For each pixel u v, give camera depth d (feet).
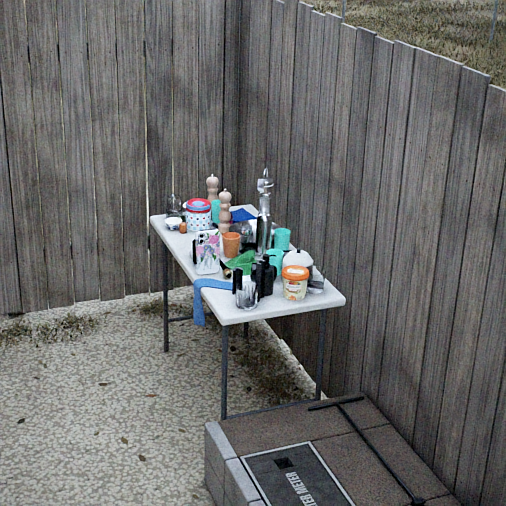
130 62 14.713
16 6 13.684
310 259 12.099
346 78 11.706
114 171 15.383
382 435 11.452
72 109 14.665
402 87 10.405
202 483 11.940
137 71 14.820
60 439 12.724
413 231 10.606
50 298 15.927
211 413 13.421
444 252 9.999
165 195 15.943
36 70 14.192
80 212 15.462
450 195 9.735
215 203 14.109
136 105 15.055
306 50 12.797
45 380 14.105
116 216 15.744
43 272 15.669
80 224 15.554
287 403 13.686
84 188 15.309
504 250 8.935
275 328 15.442
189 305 16.556
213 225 13.868
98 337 15.382
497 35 42.013
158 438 12.816
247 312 11.373
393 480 10.637
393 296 11.284
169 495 11.699
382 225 11.301
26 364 14.519
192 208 13.559
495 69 35.740
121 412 13.374
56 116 14.617
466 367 9.880
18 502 11.486
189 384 14.126
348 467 10.836
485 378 9.546
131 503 11.534
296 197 13.840
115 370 14.435
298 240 13.970
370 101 11.175
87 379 14.168
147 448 12.595
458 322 9.917
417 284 10.645
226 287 11.968
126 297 16.771
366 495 10.374
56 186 15.110
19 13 13.742
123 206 15.727
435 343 10.437
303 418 11.741
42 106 14.464
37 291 15.776
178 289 17.139
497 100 8.738
